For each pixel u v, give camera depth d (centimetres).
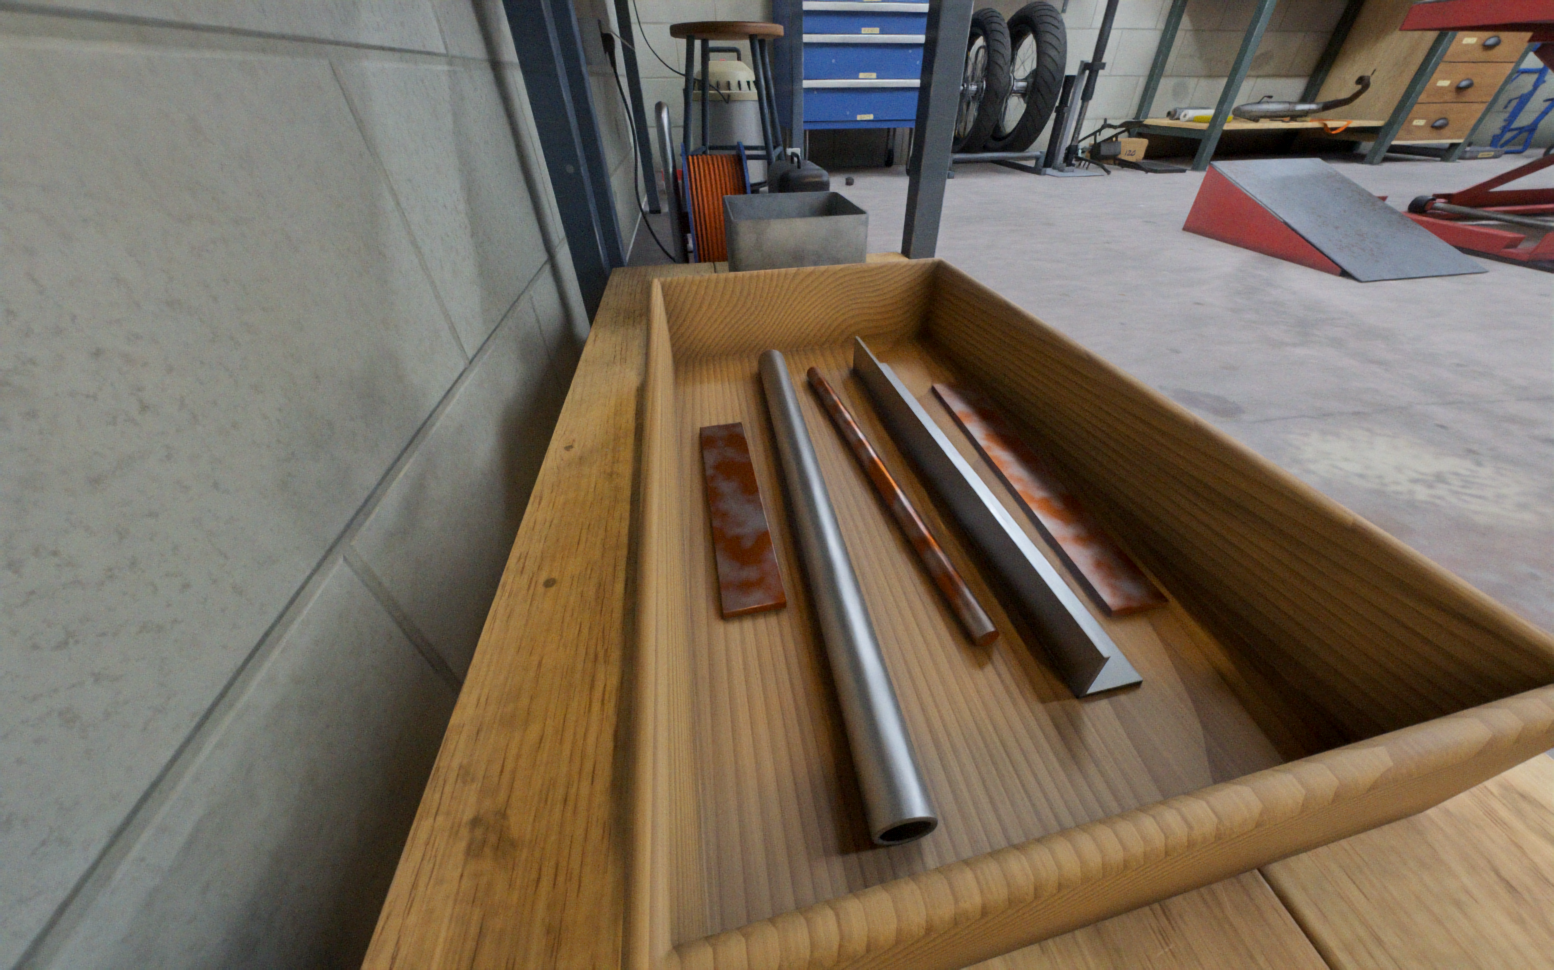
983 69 259.4
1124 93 290.9
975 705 20.0
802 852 16.2
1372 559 17.5
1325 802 11.2
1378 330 97.1
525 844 17.1
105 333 16.6
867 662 19.1
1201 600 23.9
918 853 16.1
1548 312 104.2
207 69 21.3
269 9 24.9
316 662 23.1
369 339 29.3
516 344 51.4
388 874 25.9
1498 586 48.1
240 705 19.5
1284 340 93.6
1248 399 76.4
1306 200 140.1
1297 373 83.1
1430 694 16.5
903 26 214.2
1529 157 306.3
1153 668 21.2
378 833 25.6
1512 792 18.3
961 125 285.0
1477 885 16.2
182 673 17.6
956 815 17.0
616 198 129.5
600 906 15.8
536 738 19.9
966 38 59.2
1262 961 14.8
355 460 27.1
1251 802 11.0
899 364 44.0
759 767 18.2
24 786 13.5
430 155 38.8
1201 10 273.5
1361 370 83.8
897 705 18.2
